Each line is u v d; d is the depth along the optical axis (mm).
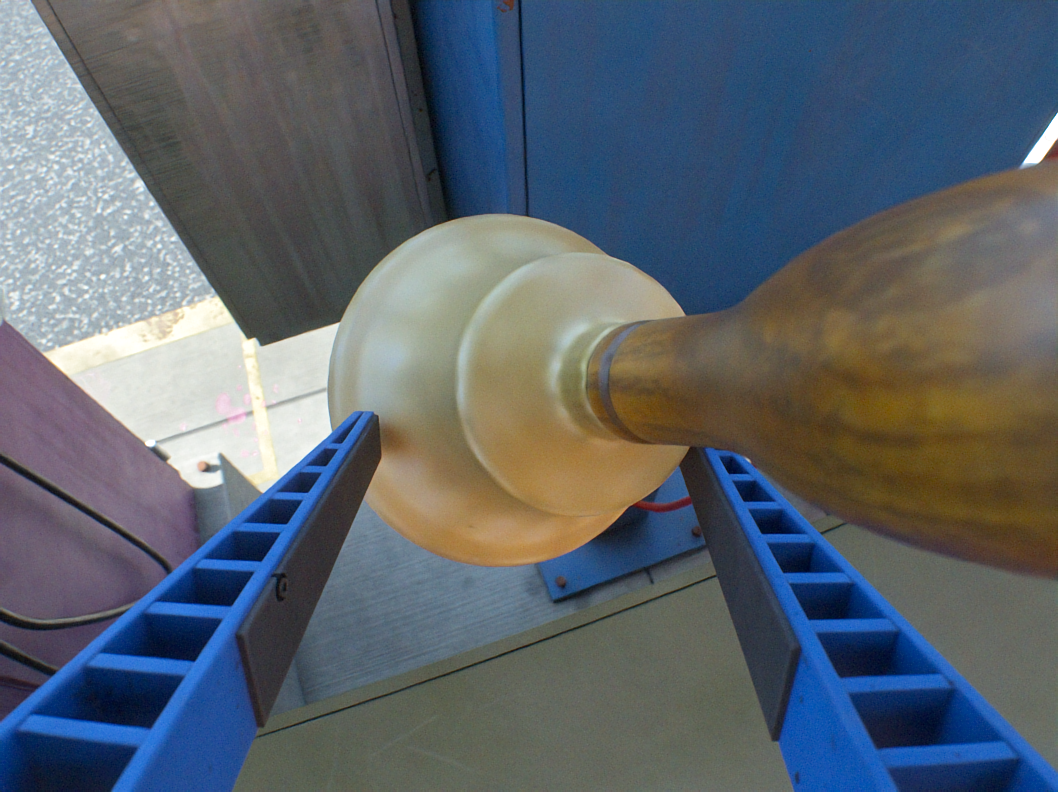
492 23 231
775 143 331
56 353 1407
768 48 277
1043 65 344
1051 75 354
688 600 309
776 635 79
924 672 70
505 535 149
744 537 95
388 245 517
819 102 315
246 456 1287
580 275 111
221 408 1336
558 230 161
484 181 344
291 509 104
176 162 393
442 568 1181
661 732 283
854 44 290
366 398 144
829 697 65
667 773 275
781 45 278
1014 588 305
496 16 227
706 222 369
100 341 1418
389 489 147
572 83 261
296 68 372
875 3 273
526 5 226
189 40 336
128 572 755
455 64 320
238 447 1296
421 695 292
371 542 1205
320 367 1375
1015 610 300
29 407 654
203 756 65
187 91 359
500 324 108
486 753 280
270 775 276
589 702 289
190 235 445
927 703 66
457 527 148
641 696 290
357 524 1221
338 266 517
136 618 75
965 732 63
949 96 342
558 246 154
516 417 106
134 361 1393
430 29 358
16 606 537
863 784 56
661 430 80
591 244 164
